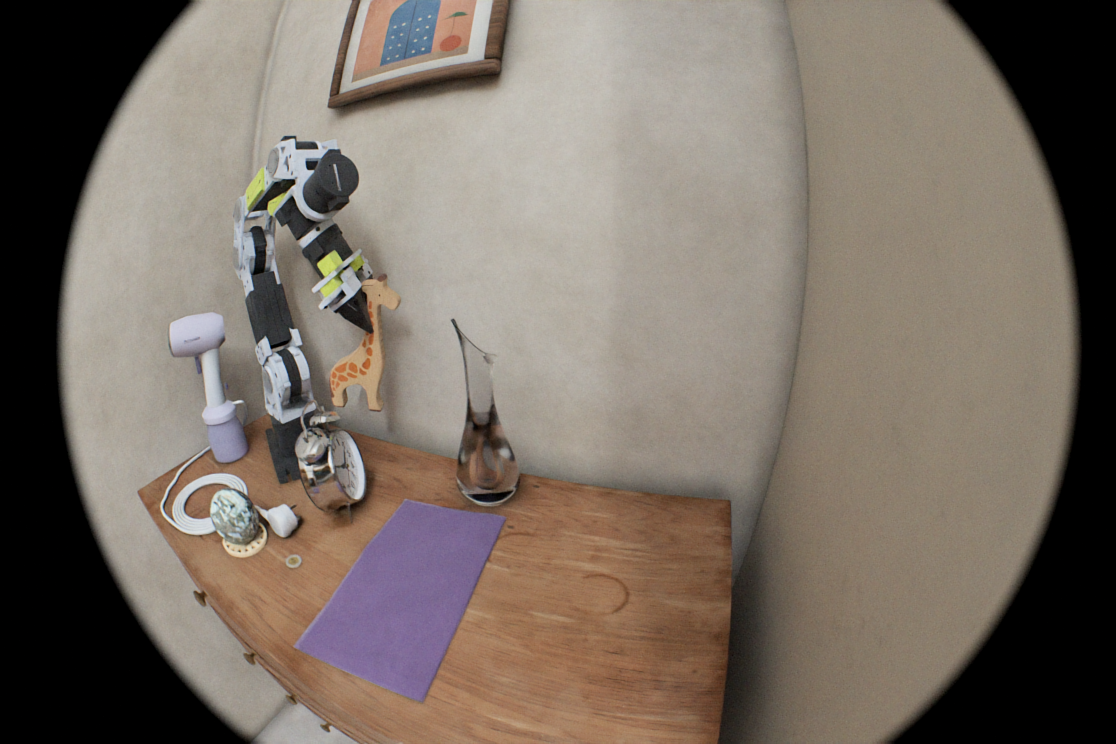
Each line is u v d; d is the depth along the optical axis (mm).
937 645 78
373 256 626
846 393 298
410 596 367
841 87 256
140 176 361
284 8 534
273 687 588
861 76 208
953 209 129
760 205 454
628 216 505
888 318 224
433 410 671
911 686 78
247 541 363
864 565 191
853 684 131
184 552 308
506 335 595
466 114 520
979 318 114
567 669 294
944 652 70
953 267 137
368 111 559
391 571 399
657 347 540
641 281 523
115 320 365
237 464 547
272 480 529
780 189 440
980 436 105
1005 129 66
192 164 489
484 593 389
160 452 474
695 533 484
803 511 357
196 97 429
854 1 165
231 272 666
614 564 439
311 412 619
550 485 599
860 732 90
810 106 363
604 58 449
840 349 323
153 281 456
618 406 577
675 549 458
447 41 470
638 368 555
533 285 564
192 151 477
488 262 573
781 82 394
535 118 498
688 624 341
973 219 111
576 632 341
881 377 230
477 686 267
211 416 517
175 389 530
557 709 248
